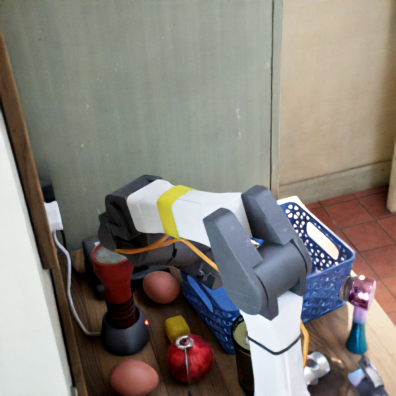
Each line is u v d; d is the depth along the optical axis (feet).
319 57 8.576
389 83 9.133
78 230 4.706
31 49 3.913
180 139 4.547
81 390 3.529
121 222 3.132
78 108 4.199
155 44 4.120
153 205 2.949
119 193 3.124
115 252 3.469
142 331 3.979
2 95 2.207
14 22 3.804
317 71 8.681
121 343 3.934
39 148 4.270
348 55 8.692
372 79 9.012
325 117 9.123
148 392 3.695
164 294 4.170
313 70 8.654
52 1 3.803
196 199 2.792
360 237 9.181
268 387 2.915
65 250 4.228
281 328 2.698
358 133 9.448
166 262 3.339
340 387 3.732
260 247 2.663
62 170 4.406
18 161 2.354
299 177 9.568
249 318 2.733
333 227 9.374
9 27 3.811
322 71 8.704
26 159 2.358
